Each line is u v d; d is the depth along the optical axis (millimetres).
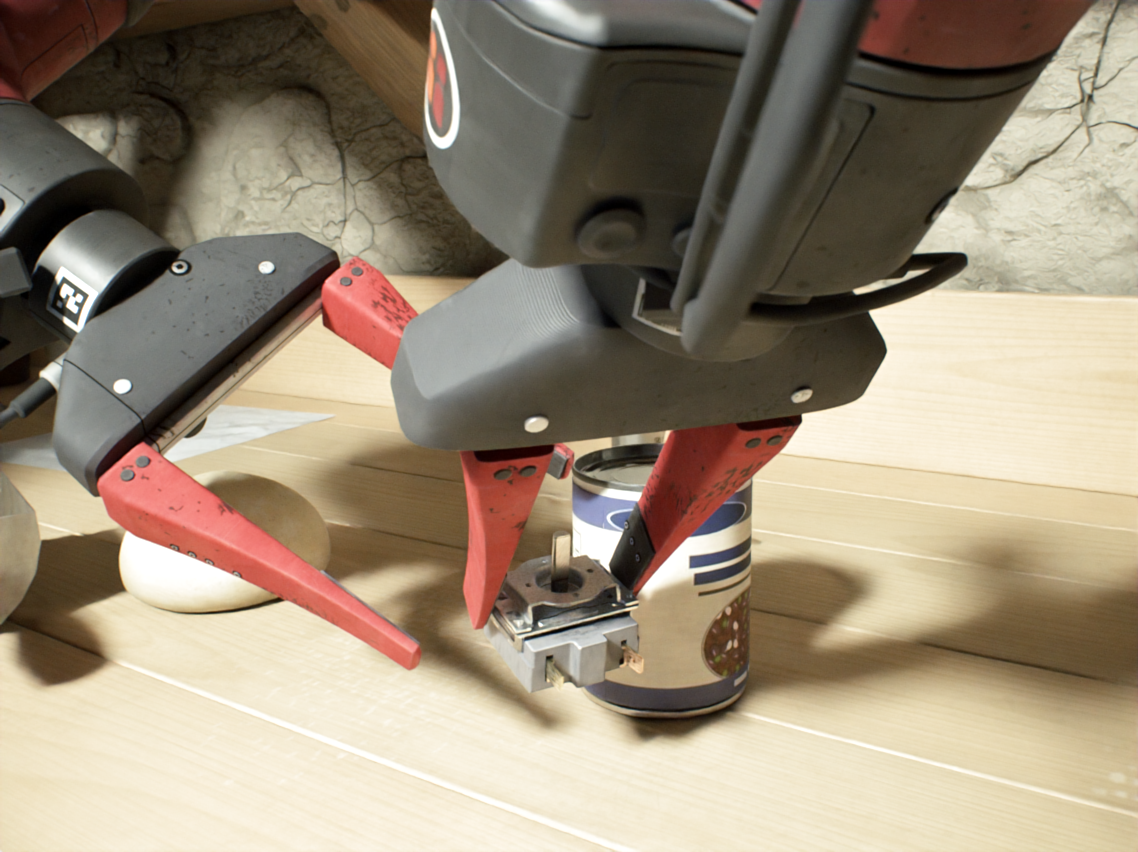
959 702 438
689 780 382
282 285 396
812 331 249
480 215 181
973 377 778
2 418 360
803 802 366
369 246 1143
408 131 1088
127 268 374
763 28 125
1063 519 685
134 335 371
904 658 482
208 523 343
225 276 393
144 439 362
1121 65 722
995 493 749
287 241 409
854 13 76
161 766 398
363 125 1121
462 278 1033
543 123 158
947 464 800
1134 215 738
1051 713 426
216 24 1206
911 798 367
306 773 392
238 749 410
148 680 473
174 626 534
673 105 158
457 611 550
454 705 444
